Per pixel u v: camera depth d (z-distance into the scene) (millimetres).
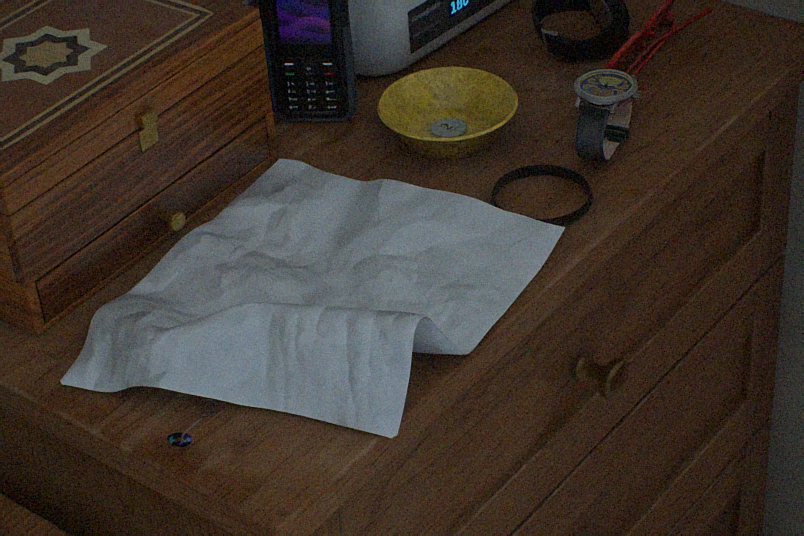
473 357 1060
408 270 1120
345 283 1116
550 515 1262
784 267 1587
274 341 1031
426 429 1074
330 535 1024
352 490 997
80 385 1055
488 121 1258
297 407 1020
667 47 1339
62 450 1094
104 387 1050
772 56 1319
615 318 1256
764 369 1517
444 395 1046
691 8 1386
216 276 1124
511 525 1215
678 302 1337
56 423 1047
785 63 1309
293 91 1265
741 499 1583
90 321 1108
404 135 1211
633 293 1266
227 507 969
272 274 1118
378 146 1252
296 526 962
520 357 1142
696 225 1316
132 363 1039
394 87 1264
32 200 1057
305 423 1017
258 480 981
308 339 1018
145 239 1155
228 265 1130
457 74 1277
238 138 1204
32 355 1084
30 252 1068
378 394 1002
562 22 1381
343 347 1010
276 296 1104
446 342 1033
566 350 1209
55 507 1142
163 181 1152
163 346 1034
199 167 1178
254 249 1151
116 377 1048
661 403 1358
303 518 965
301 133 1273
